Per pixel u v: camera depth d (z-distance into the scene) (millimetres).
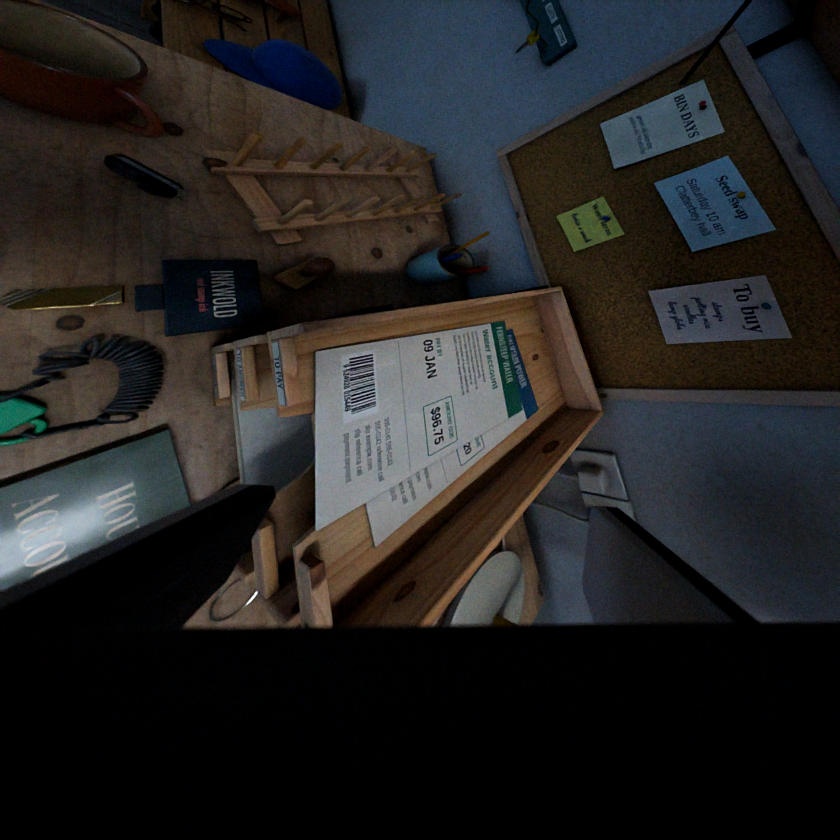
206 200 338
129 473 231
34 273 238
